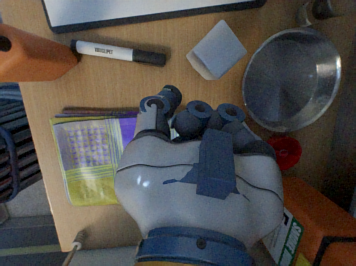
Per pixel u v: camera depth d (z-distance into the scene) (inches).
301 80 11.88
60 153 11.44
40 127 11.93
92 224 14.19
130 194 3.94
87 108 11.83
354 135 12.06
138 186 3.94
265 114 12.32
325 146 13.85
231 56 8.02
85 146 11.85
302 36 10.60
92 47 10.31
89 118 11.41
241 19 11.09
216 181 3.10
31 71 8.19
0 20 39.24
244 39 11.41
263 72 11.57
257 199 4.03
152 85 11.74
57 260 39.02
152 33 10.94
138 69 11.42
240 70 11.89
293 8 11.14
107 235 14.57
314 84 12.02
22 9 10.14
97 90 11.57
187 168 3.81
